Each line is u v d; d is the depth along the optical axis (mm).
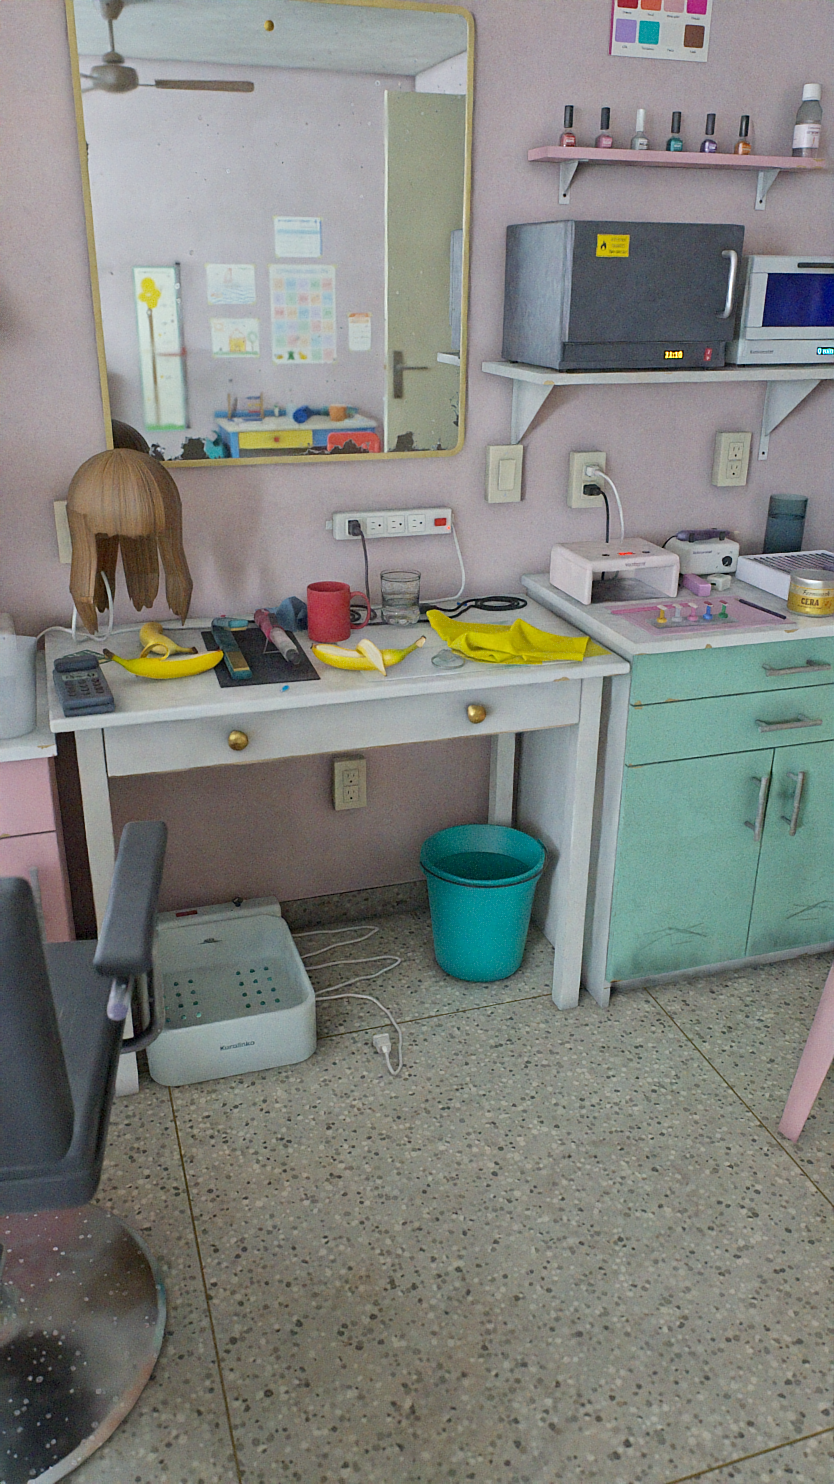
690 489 2514
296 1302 1667
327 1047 2214
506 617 2289
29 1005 1075
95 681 1827
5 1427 1456
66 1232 1753
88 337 2025
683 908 2286
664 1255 1753
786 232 2363
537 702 2043
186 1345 1599
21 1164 1183
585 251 1923
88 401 2064
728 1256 1753
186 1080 2101
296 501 2250
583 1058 2191
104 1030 1459
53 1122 1164
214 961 2430
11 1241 1729
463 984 2414
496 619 2275
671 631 2068
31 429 2052
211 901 2520
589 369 2110
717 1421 1501
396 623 2236
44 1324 1588
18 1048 1094
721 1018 2312
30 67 1852
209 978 2387
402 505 2321
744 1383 1553
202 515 2203
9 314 1973
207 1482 1419
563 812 2418
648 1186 1886
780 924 2386
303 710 1907
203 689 1881
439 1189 1875
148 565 2062
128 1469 1433
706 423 2467
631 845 2185
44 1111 1150
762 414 2501
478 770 2611
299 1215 1820
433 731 1999
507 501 2360
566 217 2210
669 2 2121
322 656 1974
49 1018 1115
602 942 2302
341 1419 1498
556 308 1986
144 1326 1606
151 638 2040
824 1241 1782
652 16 2121
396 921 2644
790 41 2220
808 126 2224
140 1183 1880
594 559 2213
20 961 1045
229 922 2407
